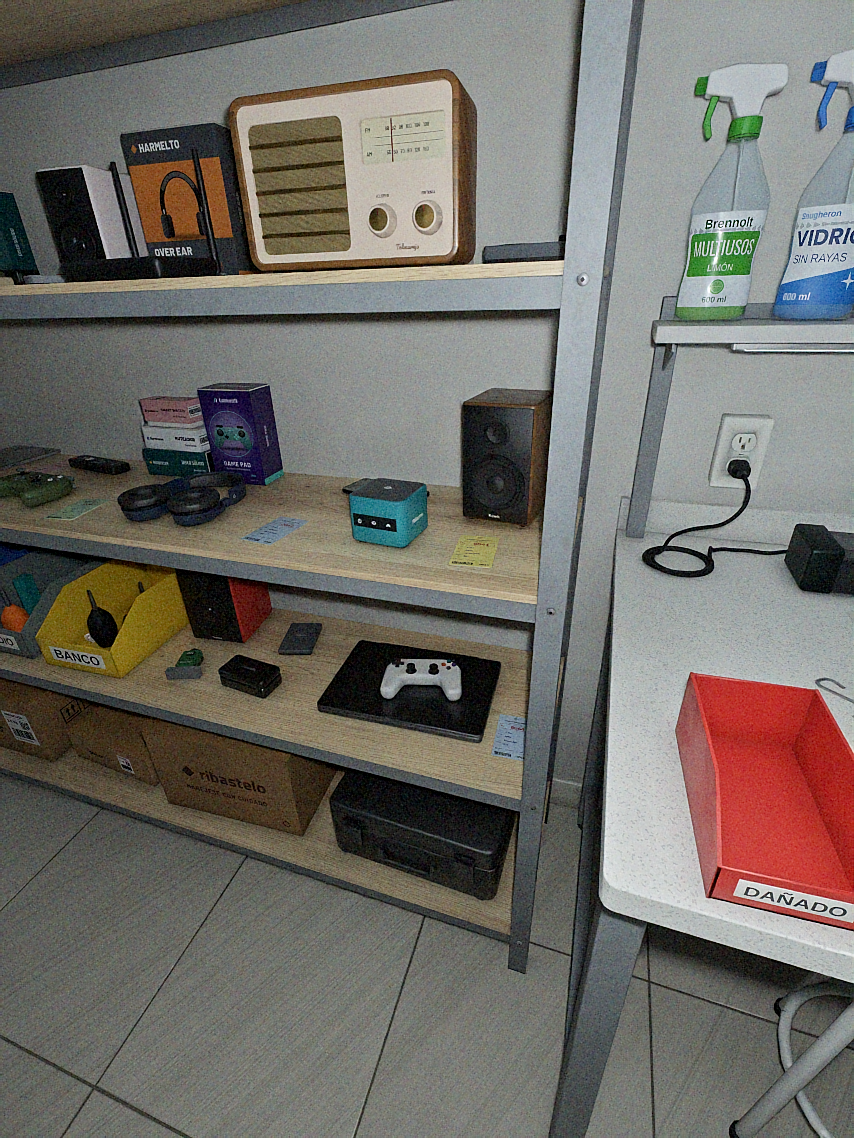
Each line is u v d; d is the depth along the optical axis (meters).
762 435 0.827
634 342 0.857
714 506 0.896
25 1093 0.905
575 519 0.587
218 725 0.994
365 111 0.567
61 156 1.020
